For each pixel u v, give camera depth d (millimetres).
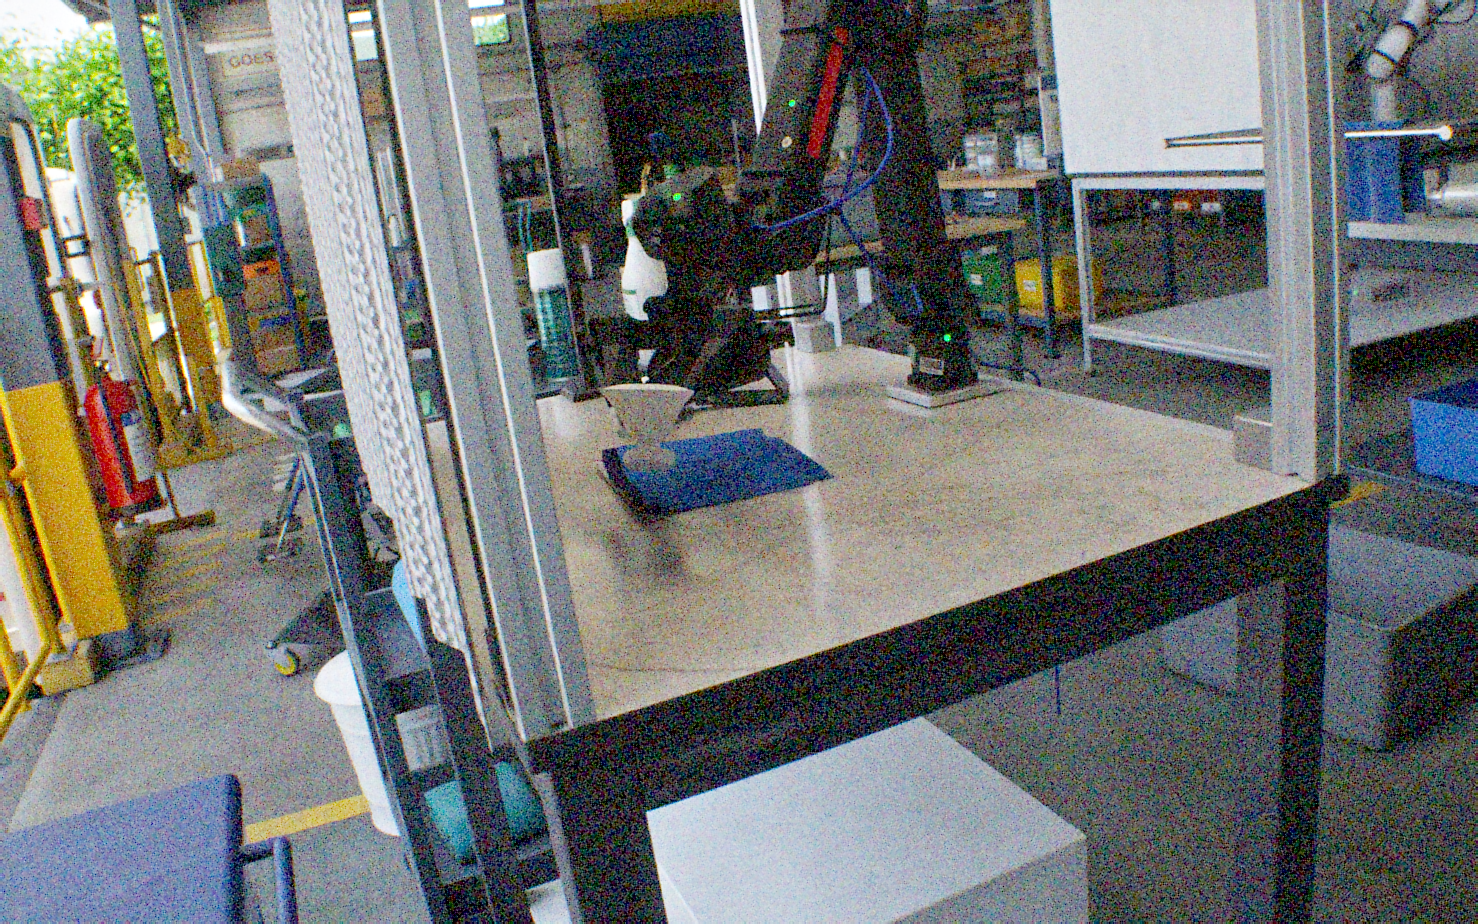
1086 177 4726
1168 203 5575
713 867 1090
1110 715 2234
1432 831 1709
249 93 12885
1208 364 4960
